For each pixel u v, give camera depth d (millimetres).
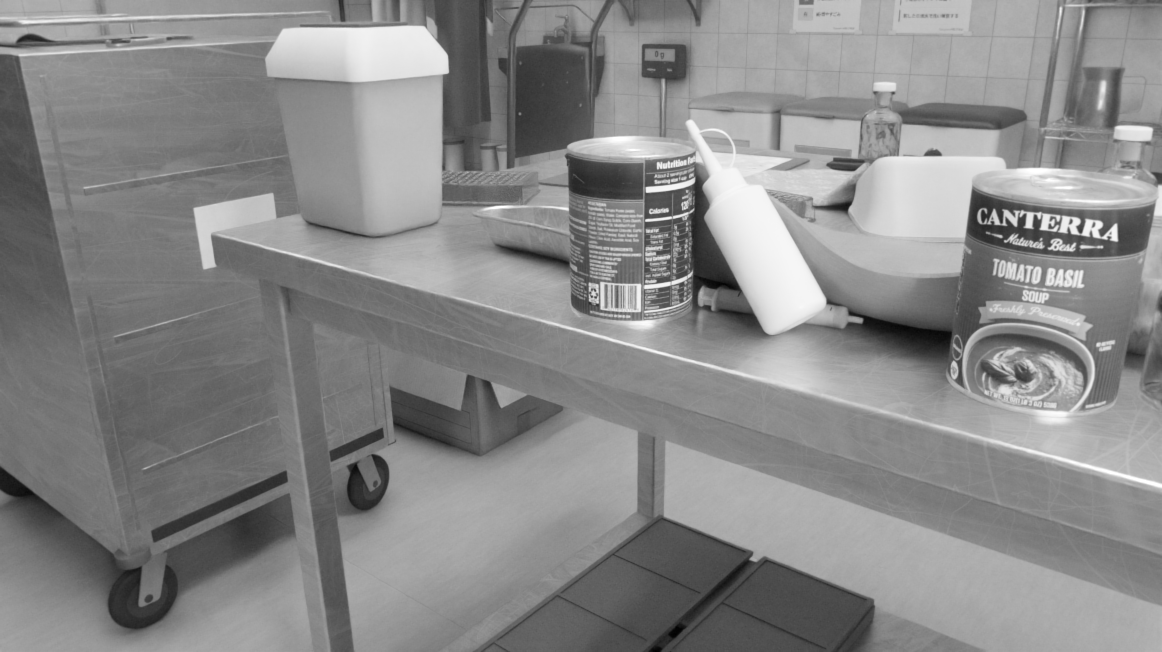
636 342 580
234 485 1663
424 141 852
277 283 827
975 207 474
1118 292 447
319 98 821
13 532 1947
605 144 641
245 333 1615
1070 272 442
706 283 696
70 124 1318
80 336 1393
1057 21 2953
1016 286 456
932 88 3612
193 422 1572
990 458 446
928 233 799
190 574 1794
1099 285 443
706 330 598
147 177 1422
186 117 1450
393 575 1781
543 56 2741
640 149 611
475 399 2190
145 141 1408
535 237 762
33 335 1526
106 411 1449
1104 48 3200
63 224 1340
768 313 566
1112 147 3270
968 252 484
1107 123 3051
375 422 1896
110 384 1445
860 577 1749
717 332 594
